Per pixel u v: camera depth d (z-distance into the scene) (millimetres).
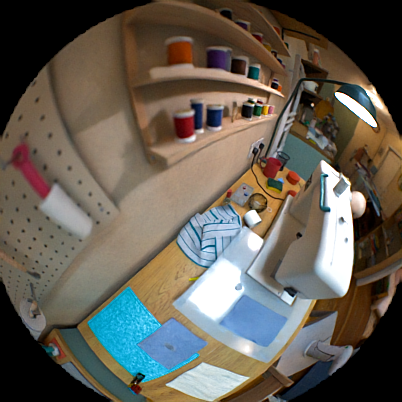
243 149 474
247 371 128
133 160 170
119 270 299
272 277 283
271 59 106
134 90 88
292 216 394
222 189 566
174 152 145
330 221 134
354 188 1630
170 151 147
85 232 102
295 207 367
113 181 161
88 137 91
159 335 233
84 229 100
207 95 178
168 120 168
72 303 155
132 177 187
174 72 66
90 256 184
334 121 869
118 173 161
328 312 281
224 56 75
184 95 150
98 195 136
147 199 248
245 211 495
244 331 200
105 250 217
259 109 243
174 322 266
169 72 63
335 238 114
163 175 244
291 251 211
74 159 82
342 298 560
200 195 431
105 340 169
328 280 89
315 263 112
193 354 196
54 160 59
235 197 535
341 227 123
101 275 238
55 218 63
